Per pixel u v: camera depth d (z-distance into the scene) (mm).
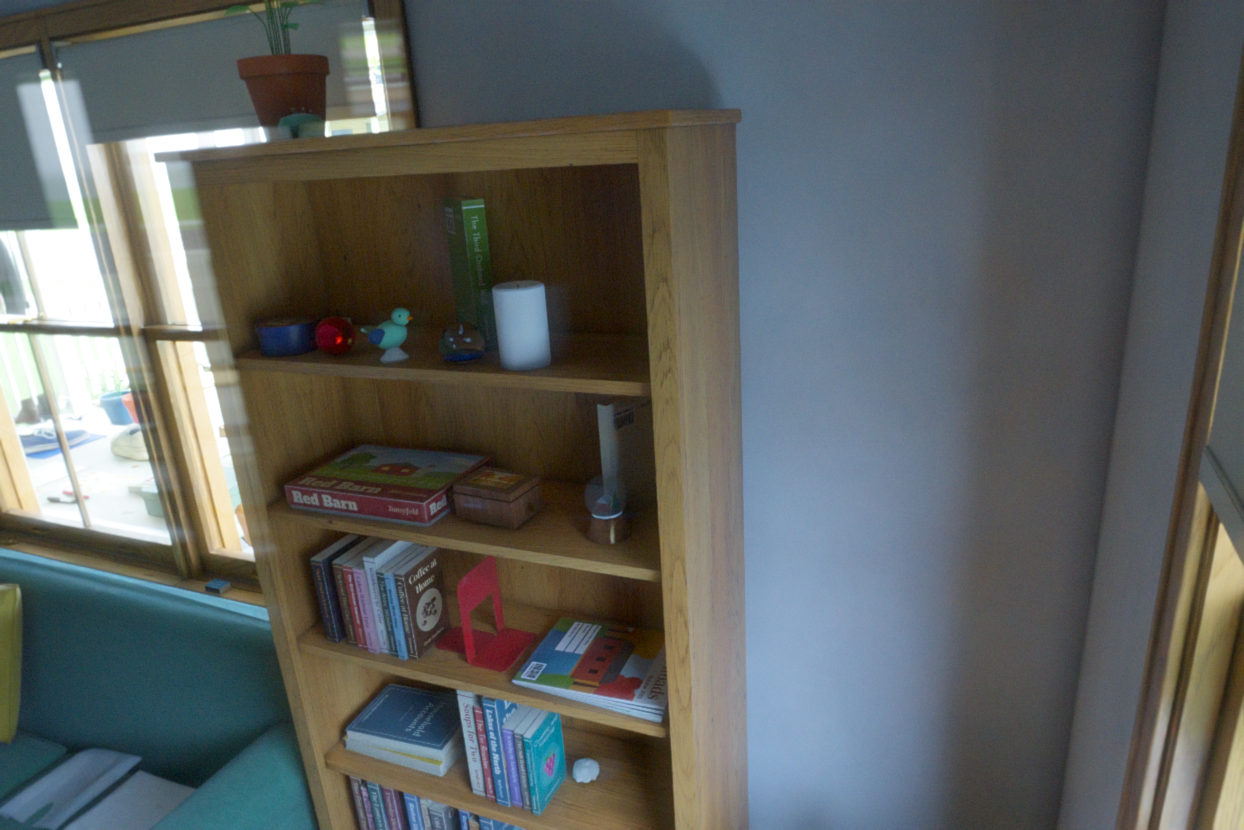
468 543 1333
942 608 1401
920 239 1226
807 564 1474
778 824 1693
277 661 1819
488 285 1309
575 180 1339
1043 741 1408
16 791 1961
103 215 1891
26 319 2193
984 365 1249
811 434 1392
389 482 1467
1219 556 653
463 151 1085
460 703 1508
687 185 1050
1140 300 1061
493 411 1552
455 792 1581
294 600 1599
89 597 2075
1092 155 1106
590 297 1397
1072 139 1109
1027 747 1423
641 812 1507
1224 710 688
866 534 1412
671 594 1185
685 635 1199
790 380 1376
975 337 1241
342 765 1668
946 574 1379
